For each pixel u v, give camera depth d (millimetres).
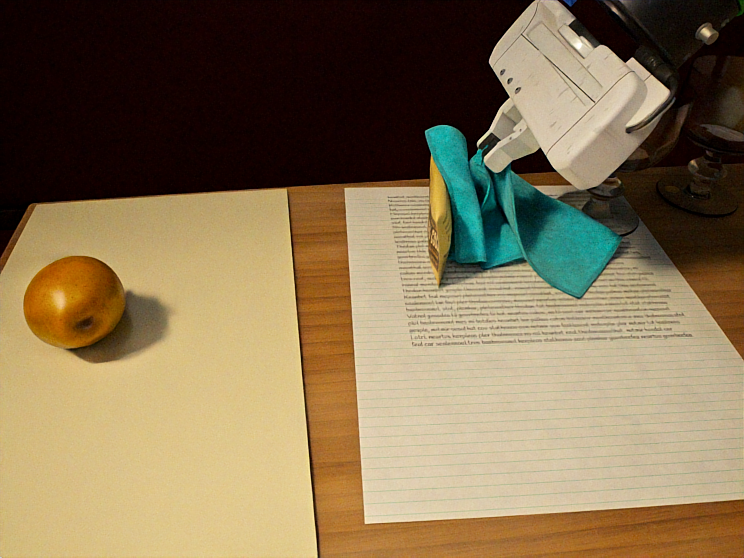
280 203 557
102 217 532
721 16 373
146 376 390
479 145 484
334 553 304
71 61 869
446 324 439
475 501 329
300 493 327
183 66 901
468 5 907
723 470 347
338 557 303
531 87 443
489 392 390
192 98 935
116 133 952
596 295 469
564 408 381
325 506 325
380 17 899
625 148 373
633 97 356
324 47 916
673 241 530
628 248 520
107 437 352
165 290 457
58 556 295
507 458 351
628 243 525
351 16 892
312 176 1059
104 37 855
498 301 460
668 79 354
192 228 522
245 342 416
